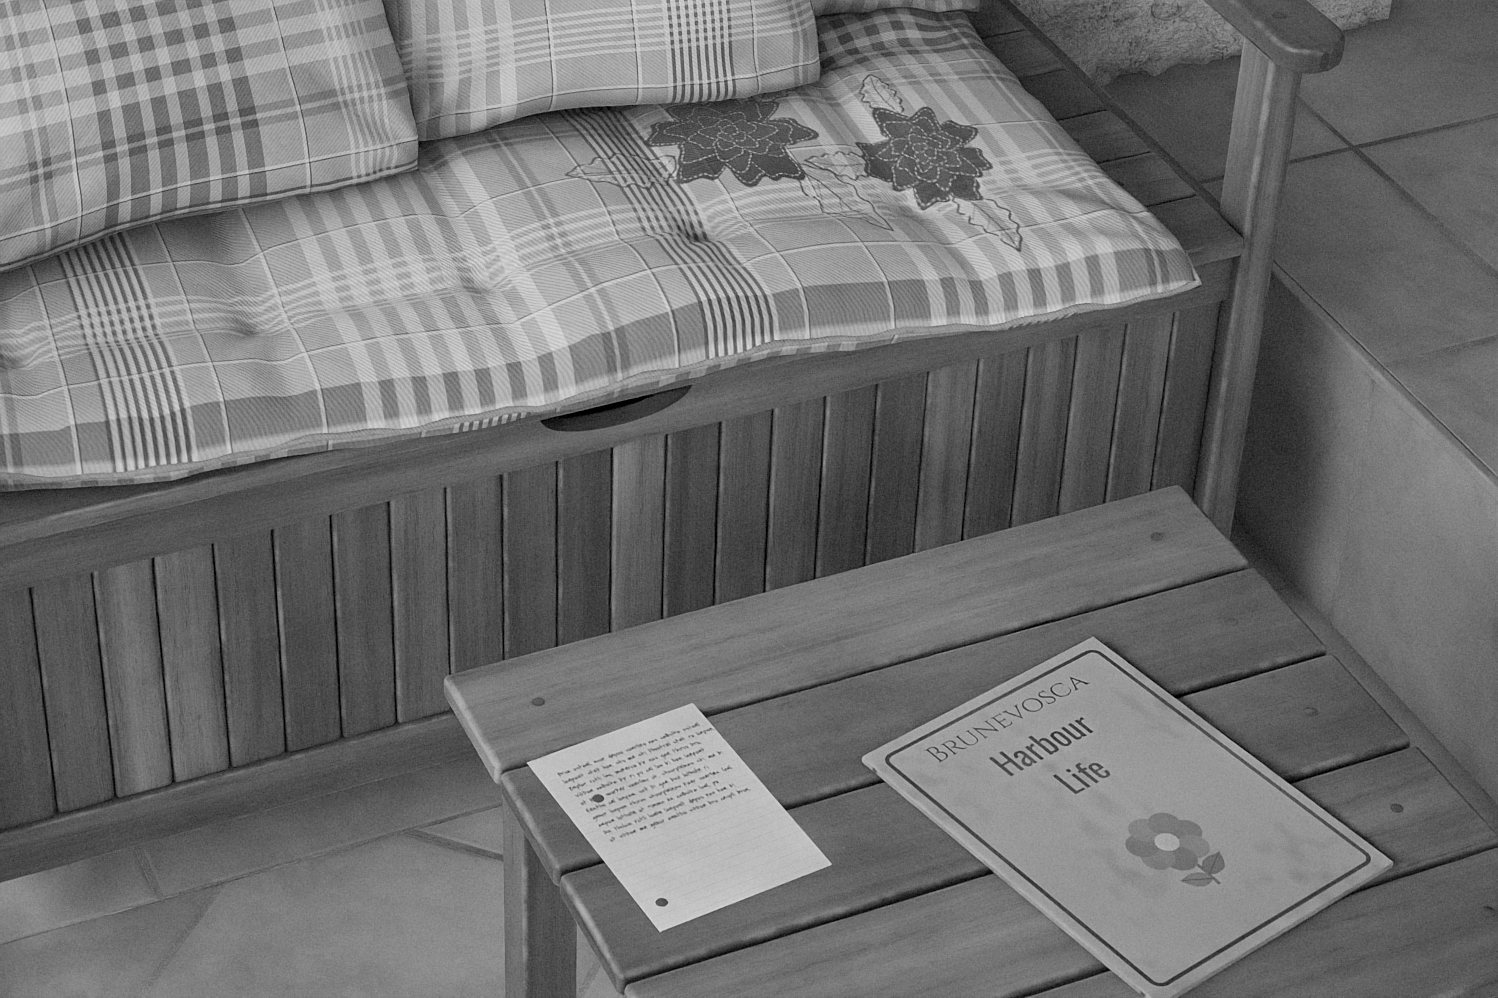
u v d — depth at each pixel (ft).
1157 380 9.202
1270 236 8.984
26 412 7.838
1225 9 8.737
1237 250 8.948
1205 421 9.382
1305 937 6.821
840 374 8.661
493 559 8.542
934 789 7.116
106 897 8.882
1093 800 7.105
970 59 9.296
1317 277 9.782
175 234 8.404
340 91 8.371
